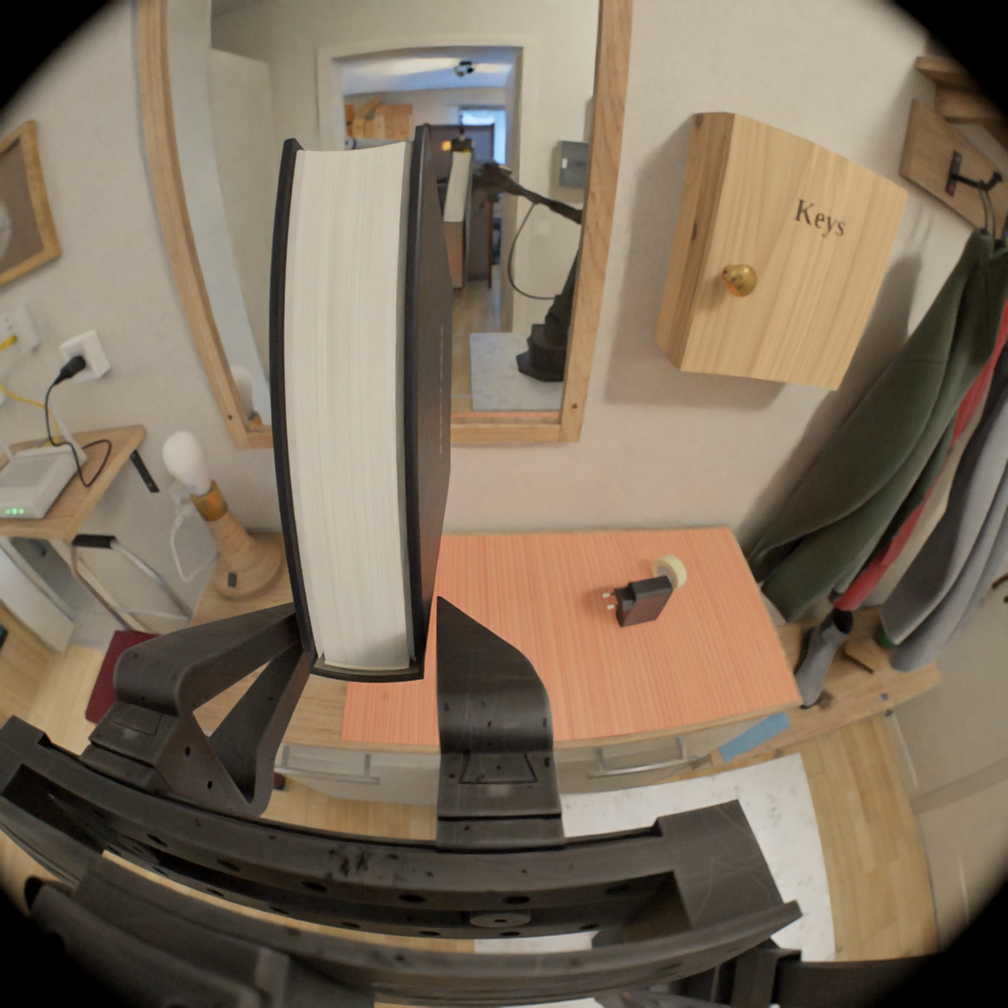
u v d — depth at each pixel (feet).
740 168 0.917
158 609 3.070
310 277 0.283
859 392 1.802
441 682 0.241
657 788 1.484
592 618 1.978
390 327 0.300
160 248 1.184
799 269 1.129
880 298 1.413
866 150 0.948
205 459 1.577
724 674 1.749
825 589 1.974
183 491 1.959
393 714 1.619
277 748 0.317
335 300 0.290
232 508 2.219
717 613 1.987
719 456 2.108
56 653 4.150
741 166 0.912
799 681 3.022
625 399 1.852
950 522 1.901
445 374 0.708
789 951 0.548
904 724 3.617
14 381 1.396
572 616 1.985
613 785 3.024
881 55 0.612
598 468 2.139
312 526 0.338
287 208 0.261
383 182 0.266
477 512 2.326
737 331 1.314
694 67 0.869
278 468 0.313
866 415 1.594
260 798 0.277
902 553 3.037
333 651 0.374
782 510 2.450
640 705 1.665
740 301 1.234
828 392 1.811
